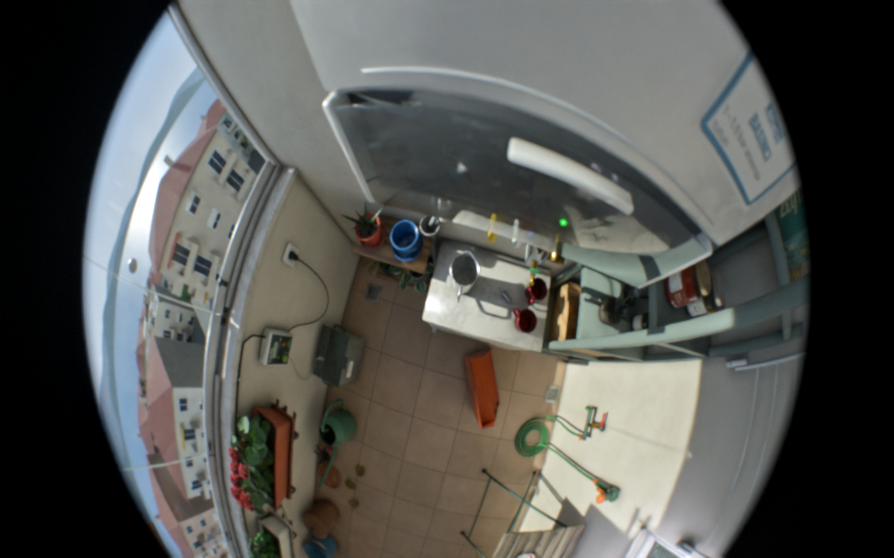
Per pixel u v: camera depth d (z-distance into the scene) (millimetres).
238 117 393
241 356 572
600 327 677
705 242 99
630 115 67
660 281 346
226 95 288
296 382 999
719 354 238
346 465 1236
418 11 58
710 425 201
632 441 567
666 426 412
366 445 1287
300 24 55
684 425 323
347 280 1486
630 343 403
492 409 1069
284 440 660
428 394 1387
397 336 1480
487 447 1290
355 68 91
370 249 899
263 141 554
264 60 247
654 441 442
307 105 418
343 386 1389
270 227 656
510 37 63
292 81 334
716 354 251
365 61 87
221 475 358
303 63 291
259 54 224
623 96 61
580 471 782
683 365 426
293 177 712
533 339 887
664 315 327
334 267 1277
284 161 678
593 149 119
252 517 417
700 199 70
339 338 1186
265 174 630
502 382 1401
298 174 762
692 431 273
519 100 94
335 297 1357
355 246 927
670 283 318
